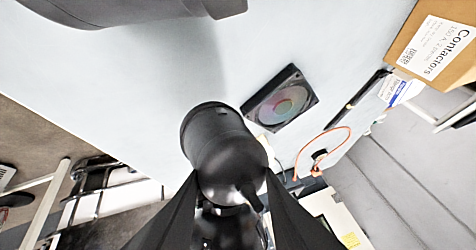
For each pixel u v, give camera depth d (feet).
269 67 0.801
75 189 3.879
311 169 2.649
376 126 7.921
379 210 8.548
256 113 0.908
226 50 0.664
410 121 6.409
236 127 0.408
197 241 0.392
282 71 0.831
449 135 5.412
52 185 3.613
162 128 0.877
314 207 5.684
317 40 0.773
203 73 0.709
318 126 1.499
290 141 1.548
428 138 6.010
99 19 0.227
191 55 0.633
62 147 3.874
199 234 0.399
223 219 0.416
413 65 0.890
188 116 0.527
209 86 0.770
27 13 0.417
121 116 0.738
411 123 6.398
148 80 0.653
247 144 0.349
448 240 6.447
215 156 0.329
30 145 3.563
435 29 0.756
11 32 0.433
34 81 0.532
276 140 1.435
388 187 8.367
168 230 0.217
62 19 0.221
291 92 0.903
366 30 0.824
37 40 0.461
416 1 0.789
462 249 6.085
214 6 0.195
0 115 2.927
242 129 0.408
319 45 0.799
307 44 0.772
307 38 0.747
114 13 0.214
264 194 6.450
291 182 2.087
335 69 0.973
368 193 9.111
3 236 5.937
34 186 4.549
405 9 0.804
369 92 1.326
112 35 0.507
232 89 0.830
